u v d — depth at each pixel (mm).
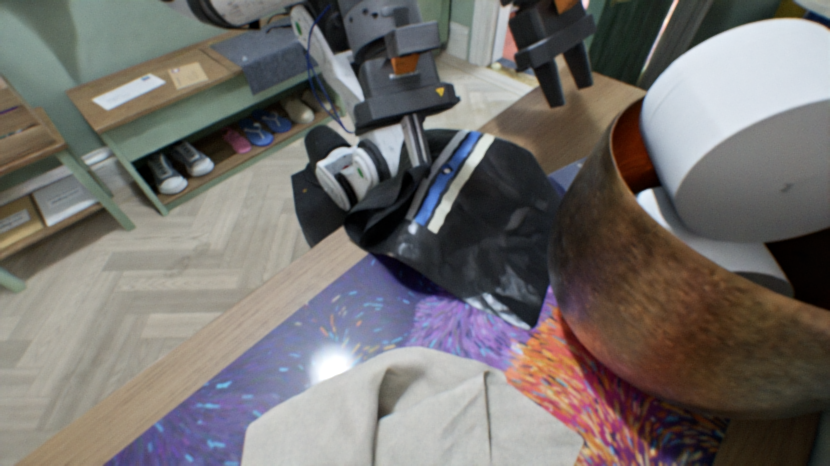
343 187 1216
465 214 438
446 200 431
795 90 216
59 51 1357
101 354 1218
